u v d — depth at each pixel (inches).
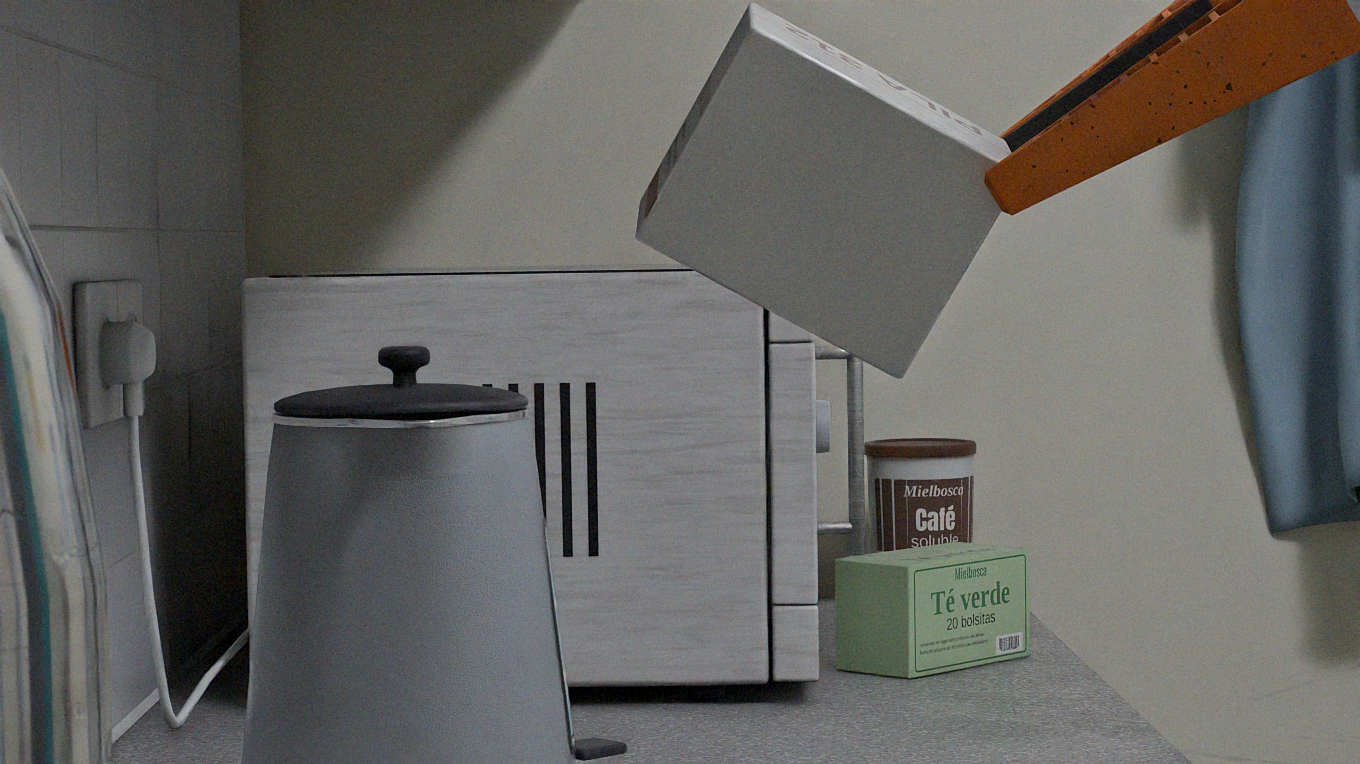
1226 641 88.86
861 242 34.33
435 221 87.77
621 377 66.91
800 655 67.17
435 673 47.78
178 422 73.76
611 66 87.62
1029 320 88.24
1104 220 88.13
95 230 62.94
